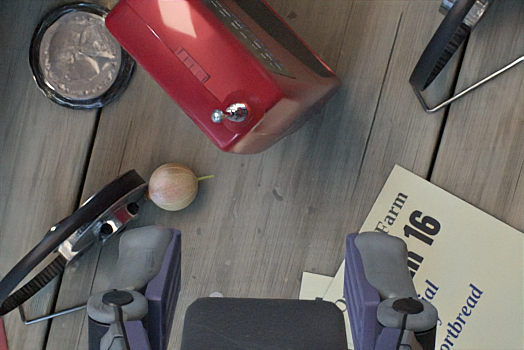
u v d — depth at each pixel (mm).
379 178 524
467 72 512
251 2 502
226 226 542
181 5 422
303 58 495
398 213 522
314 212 532
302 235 534
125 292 252
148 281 260
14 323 569
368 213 526
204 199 543
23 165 562
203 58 422
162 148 546
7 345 571
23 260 501
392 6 517
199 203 544
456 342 520
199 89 423
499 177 513
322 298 533
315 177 531
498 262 514
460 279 518
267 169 535
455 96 512
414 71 473
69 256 546
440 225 519
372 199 525
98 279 558
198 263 546
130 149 549
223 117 391
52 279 558
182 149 544
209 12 422
